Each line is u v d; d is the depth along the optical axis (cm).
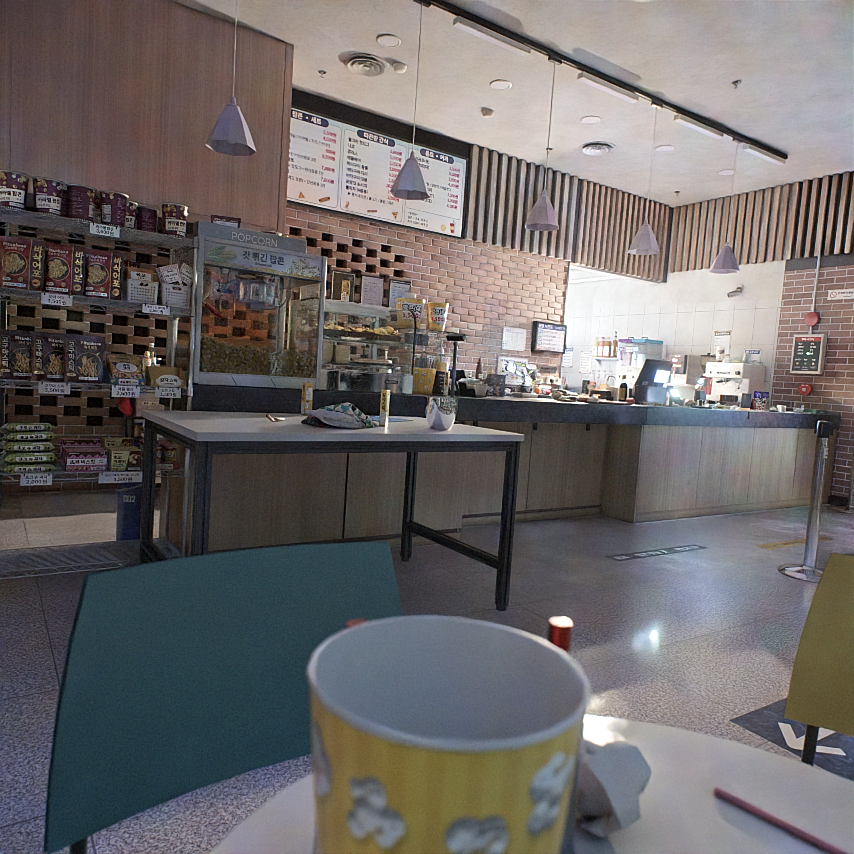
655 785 51.6
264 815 45.2
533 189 699.1
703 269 793.0
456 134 627.1
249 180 467.7
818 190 686.3
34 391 468.0
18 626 246.2
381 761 24.9
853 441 654.0
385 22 436.8
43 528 382.0
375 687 35.2
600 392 547.5
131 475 294.1
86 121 410.1
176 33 433.4
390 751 24.7
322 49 479.5
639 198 791.4
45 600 273.1
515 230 689.9
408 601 299.7
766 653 268.6
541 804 26.0
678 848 44.8
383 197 597.7
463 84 520.0
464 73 501.3
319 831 28.4
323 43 470.6
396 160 601.5
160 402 371.5
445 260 648.4
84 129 409.9
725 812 49.0
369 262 602.8
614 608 309.6
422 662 36.3
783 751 195.4
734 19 407.8
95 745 64.0
